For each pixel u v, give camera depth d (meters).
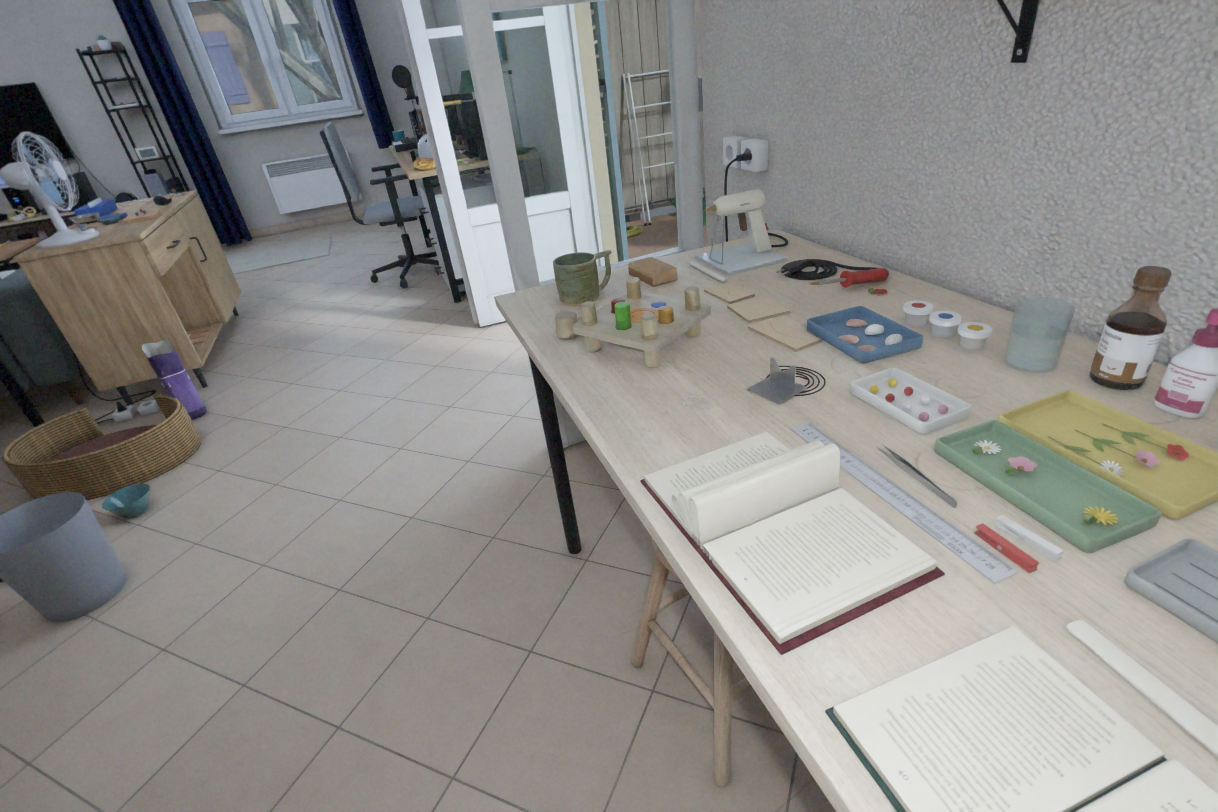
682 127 1.807
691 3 1.664
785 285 1.223
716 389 0.901
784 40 1.357
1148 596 0.516
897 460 0.703
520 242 1.756
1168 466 0.651
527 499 1.930
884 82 1.137
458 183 2.837
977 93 0.976
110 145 5.088
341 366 2.979
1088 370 0.833
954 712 0.444
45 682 1.520
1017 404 0.784
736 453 0.743
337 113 5.487
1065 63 0.846
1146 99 0.771
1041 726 0.429
